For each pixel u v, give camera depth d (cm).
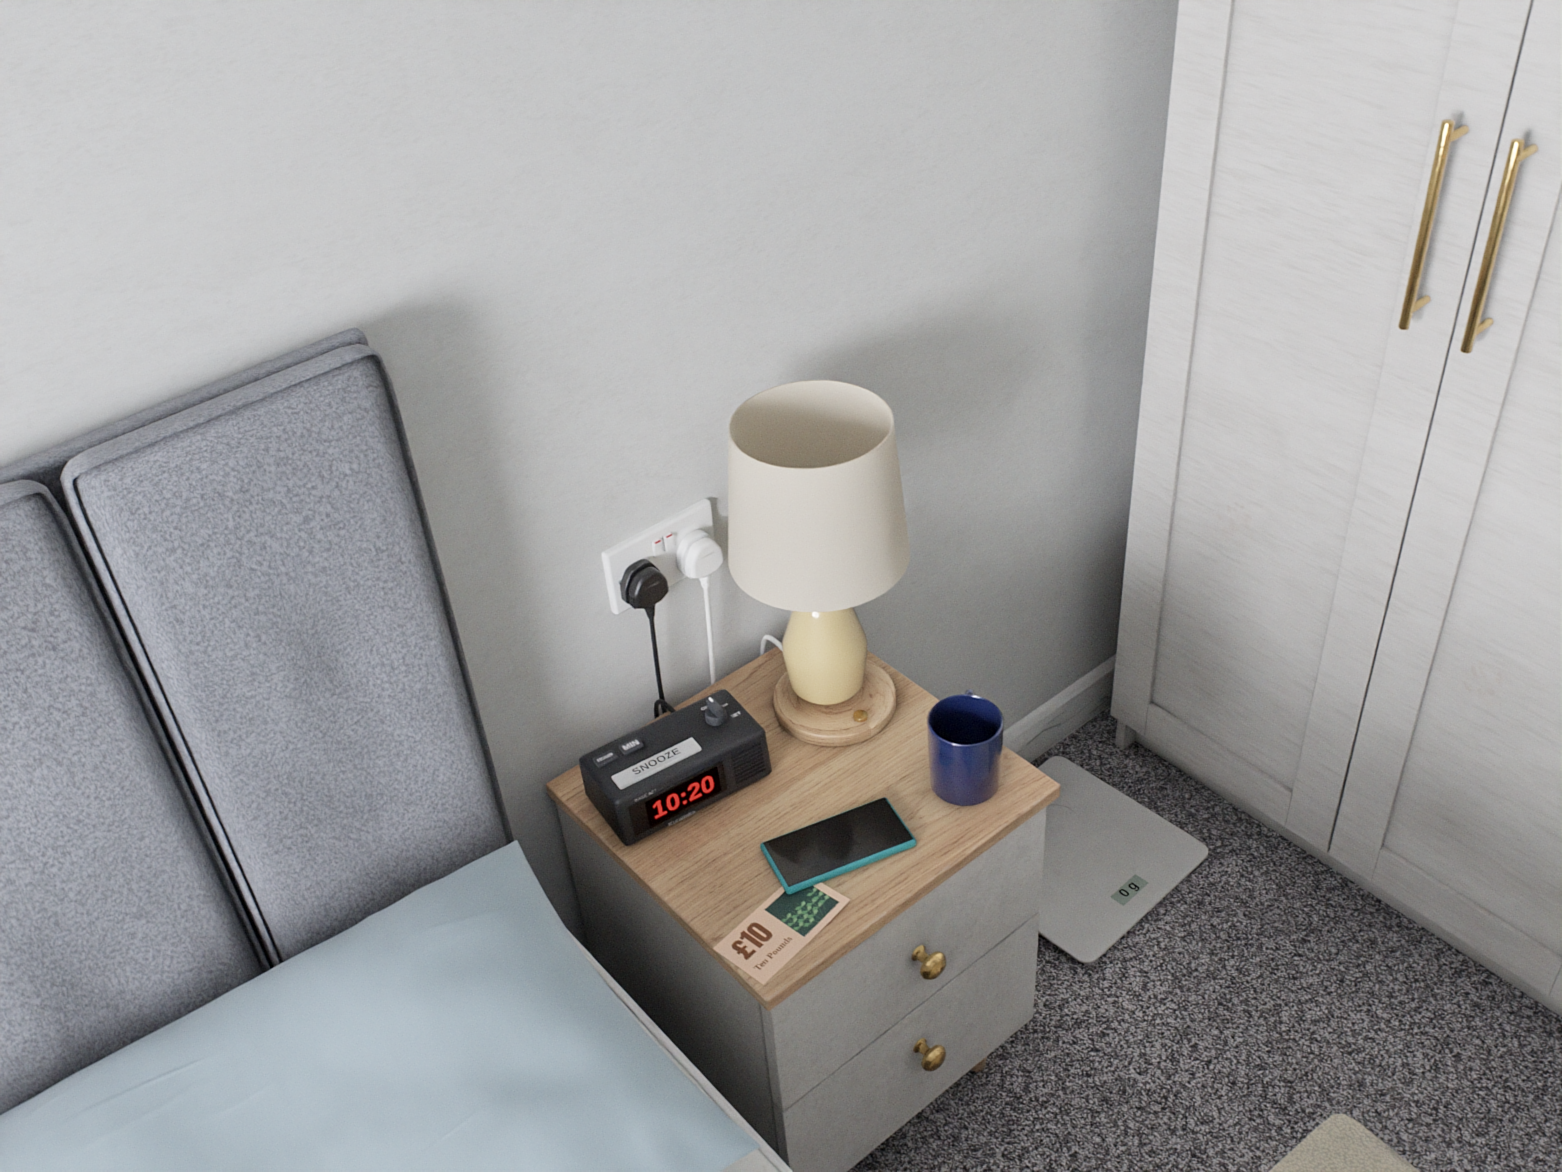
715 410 164.0
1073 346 201.9
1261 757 217.9
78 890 127.9
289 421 121.4
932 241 174.2
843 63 153.3
